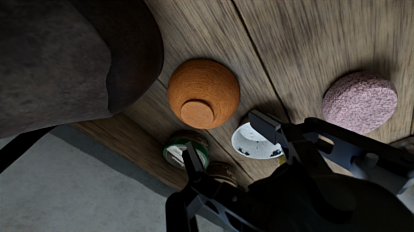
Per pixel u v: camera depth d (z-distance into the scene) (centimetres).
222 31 16.8
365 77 15.5
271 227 5.8
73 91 10.7
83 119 14.0
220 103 18.6
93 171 24.5
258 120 13.6
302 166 8.0
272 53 17.5
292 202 7.0
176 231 7.2
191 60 19.3
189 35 17.7
